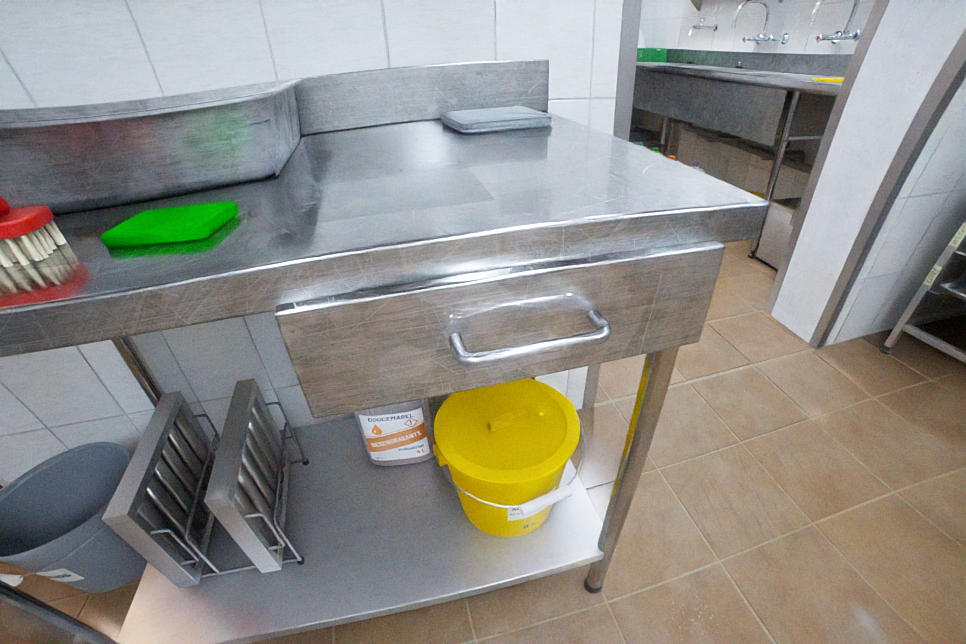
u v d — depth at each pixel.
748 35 2.519
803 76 2.126
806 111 1.863
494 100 0.804
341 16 0.680
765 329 1.712
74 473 0.975
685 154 3.385
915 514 1.005
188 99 0.648
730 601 0.876
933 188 1.259
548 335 0.381
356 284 0.328
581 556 0.802
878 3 1.163
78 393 0.939
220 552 0.816
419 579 0.777
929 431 1.220
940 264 1.321
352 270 0.321
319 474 0.985
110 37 0.615
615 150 0.543
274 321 0.973
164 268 0.308
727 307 1.860
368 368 0.354
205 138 0.450
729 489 1.116
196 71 0.669
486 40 0.758
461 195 0.403
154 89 0.666
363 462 1.013
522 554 0.813
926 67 1.088
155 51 0.639
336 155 0.586
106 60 0.629
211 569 0.786
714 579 0.920
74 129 0.409
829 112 1.895
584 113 0.879
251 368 1.025
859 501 1.046
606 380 1.511
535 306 0.360
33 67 0.613
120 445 1.052
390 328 0.338
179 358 0.960
